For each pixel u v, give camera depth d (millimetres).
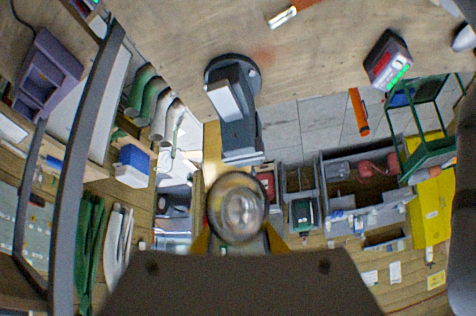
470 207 111
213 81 437
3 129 535
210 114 624
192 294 76
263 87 531
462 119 163
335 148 3015
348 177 3268
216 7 341
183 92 534
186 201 5440
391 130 1761
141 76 1539
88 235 1250
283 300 73
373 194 3012
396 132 2607
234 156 496
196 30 380
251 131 464
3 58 261
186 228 4393
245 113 466
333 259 92
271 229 156
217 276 86
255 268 91
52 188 1072
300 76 496
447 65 386
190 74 481
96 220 1327
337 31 377
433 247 2284
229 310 70
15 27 222
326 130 2570
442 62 383
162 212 4580
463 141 150
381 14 323
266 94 555
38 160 860
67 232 224
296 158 3277
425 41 346
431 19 293
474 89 146
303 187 3503
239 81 415
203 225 3335
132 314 62
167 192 4728
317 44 411
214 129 1820
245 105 454
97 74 313
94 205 1348
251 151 478
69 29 291
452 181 2114
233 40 407
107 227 1555
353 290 73
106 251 1447
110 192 1658
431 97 1564
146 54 415
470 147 138
